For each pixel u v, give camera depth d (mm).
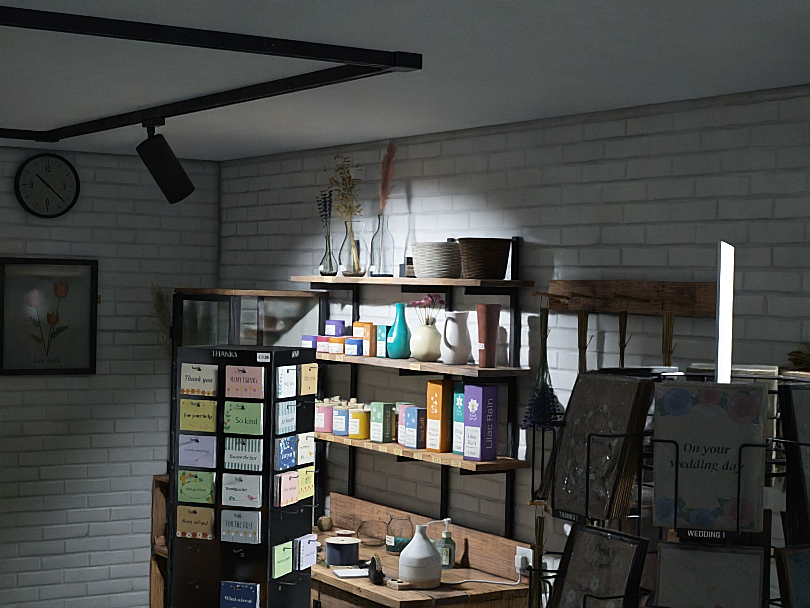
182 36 3203
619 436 1839
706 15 2926
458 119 4878
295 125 5188
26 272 6359
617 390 1892
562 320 4698
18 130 5557
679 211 4254
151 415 6682
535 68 3694
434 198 5323
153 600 6628
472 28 3138
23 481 6388
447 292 5206
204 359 2833
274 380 2796
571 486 1915
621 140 4473
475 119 4867
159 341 6466
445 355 4939
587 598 1914
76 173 6430
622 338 4266
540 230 4800
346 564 5034
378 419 5247
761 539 2170
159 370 6696
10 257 6310
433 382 4994
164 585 6735
